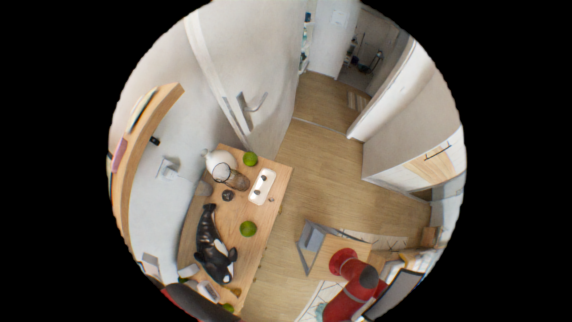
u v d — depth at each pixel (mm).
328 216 1255
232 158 467
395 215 1239
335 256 526
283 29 355
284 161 1468
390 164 924
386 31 1067
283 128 1353
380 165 1090
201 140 459
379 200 1323
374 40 1740
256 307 763
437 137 371
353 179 1419
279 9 214
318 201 1314
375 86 1848
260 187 501
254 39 256
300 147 1545
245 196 489
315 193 1346
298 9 304
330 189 1367
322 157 1508
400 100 733
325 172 1439
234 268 369
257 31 238
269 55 398
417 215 1208
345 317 123
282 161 1467
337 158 1513
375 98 933
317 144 1572
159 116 123
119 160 65
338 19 858
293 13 307
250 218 457
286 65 640
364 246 551
